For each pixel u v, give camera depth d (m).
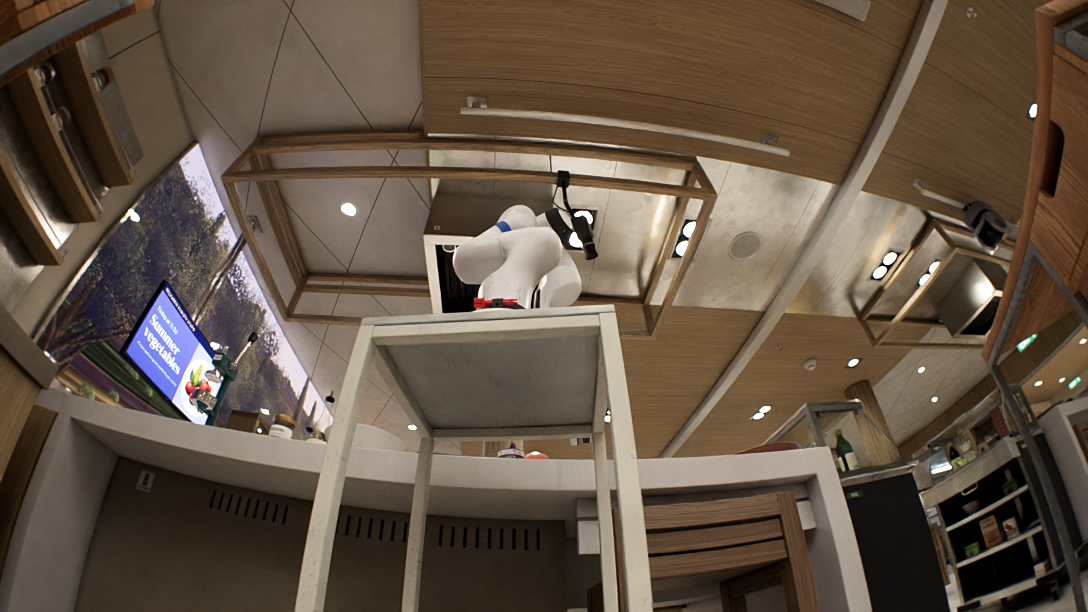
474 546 1.084
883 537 1.010
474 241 0.976
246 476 0.991
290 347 3.438
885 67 1.533
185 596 0.828
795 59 1.597
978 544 1.340
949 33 1.292
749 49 1.594
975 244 2.350
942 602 0.828
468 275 0.975
